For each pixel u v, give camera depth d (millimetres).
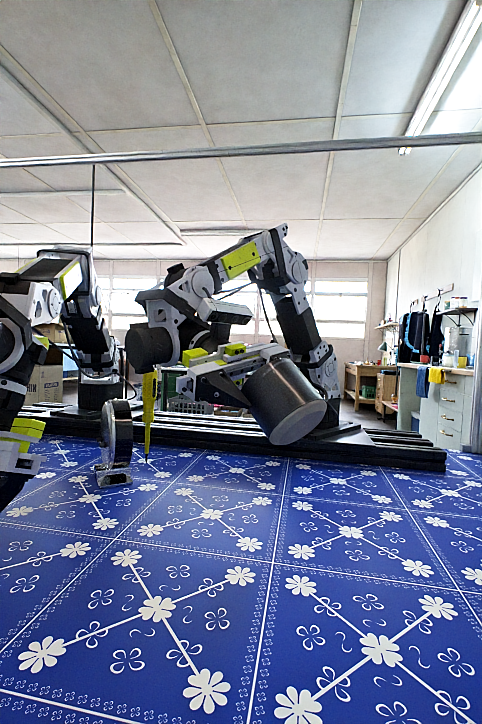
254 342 8086
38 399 4686
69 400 5961
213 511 493
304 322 732
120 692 231
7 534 412
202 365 469
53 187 4725
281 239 663
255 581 348
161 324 552
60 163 1037
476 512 528
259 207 5083
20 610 297
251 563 377
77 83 2805
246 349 533
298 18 2175
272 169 4001
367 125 3160
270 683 242
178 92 2854
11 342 413
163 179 4358
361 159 3715
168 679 242
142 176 4305
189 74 2661
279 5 2099
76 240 7144
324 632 288
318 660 262
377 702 232
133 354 529
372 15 2135
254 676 247
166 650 265
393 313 6906
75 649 262
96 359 879
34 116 3243
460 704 233
